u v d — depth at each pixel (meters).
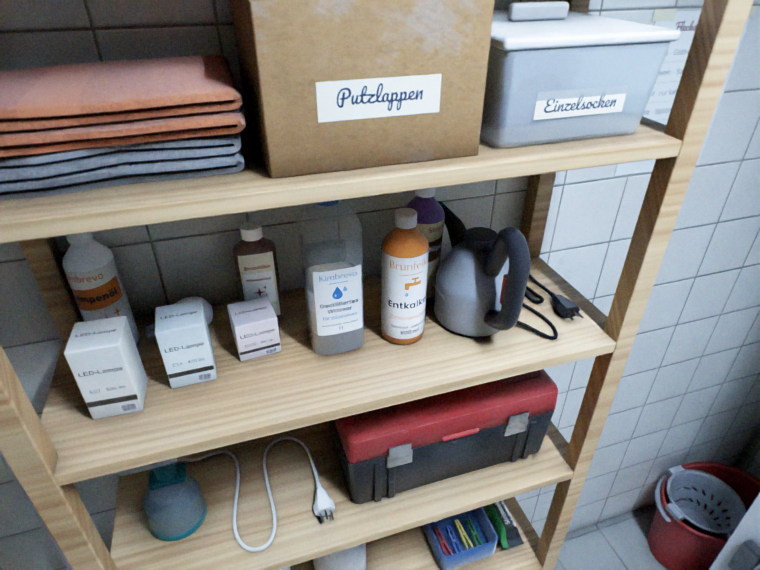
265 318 0.757
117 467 0.633
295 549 0.866
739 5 0.560
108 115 0.474
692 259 1.253
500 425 0.931
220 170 0.537
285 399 0.713
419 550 1.215
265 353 0.785
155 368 0.763
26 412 0.568
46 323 0.830
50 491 0.617
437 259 0.857
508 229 0.699
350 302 0.744
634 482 1.797
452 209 0.958
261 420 0.681
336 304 0.738
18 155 0.474
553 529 1.106
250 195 0.504
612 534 1.841
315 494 0.937
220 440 0.662
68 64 0.596
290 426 0.689
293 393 0.722
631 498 1.858
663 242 0.724
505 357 0.787
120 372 0.651
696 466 1.780
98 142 0.482
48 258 0.741
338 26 0.474
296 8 0.456
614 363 0.841
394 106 0.530
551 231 1.063
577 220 1.070
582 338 0.825
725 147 1.091
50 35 0.637
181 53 0.691
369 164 0.556
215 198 0.495
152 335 0.797
